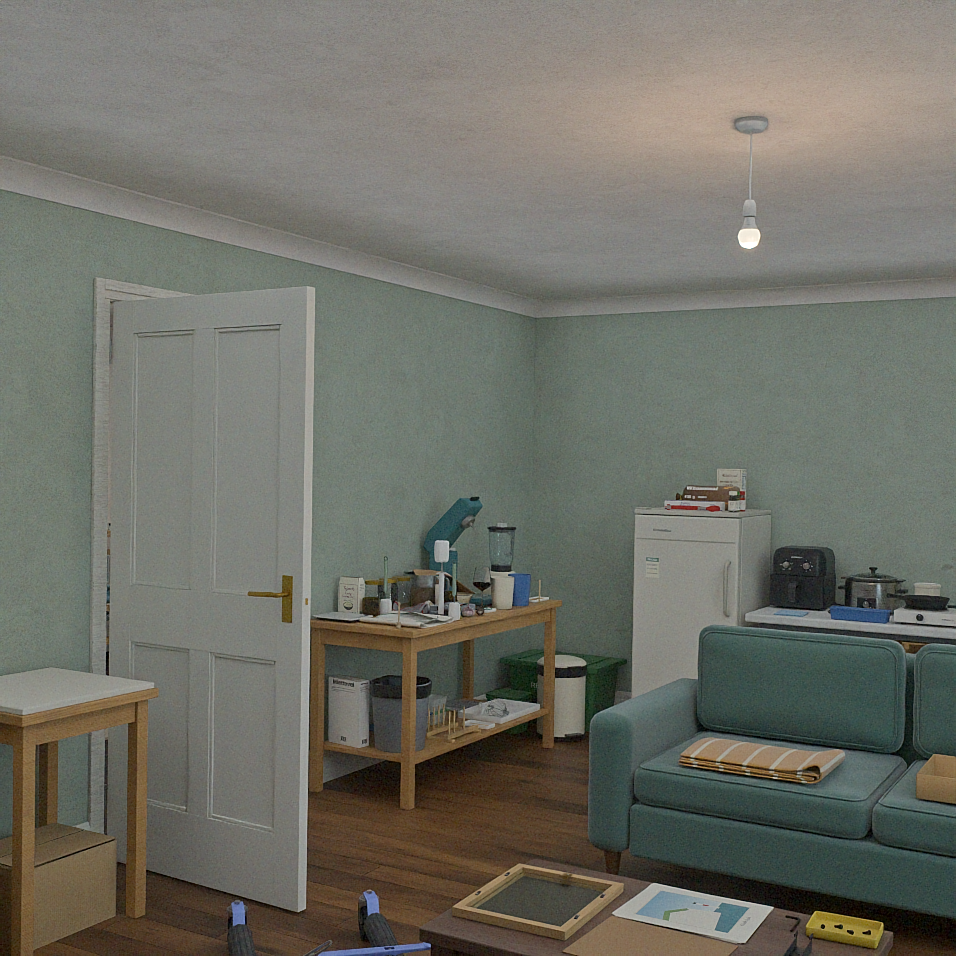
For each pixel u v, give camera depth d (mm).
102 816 4274
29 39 2701
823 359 6221
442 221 4686
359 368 5564
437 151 3622
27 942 3407
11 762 3946
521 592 5831
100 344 4207
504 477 6785
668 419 6652
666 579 6035
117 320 4248
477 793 5243
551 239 5027
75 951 3508
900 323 6027
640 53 2724
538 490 7064
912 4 2408
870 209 4333
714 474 6521
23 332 3946
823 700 4275
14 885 3401
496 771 5619
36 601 4017
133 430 4217
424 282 5990
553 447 7012
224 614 3979
